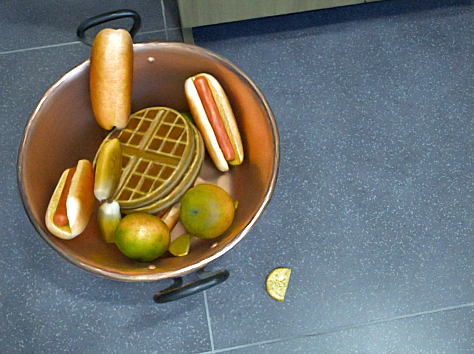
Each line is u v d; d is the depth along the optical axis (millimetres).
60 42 1073
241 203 886
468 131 996
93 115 926
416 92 1029
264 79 1040
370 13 1102
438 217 931
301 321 862
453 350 845
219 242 790
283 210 935
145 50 889
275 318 863
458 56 1061
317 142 987
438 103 1019
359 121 1004
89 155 947
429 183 955
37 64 1052
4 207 937
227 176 954
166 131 863
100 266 752
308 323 860
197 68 900
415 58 1059
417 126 1000
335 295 878
